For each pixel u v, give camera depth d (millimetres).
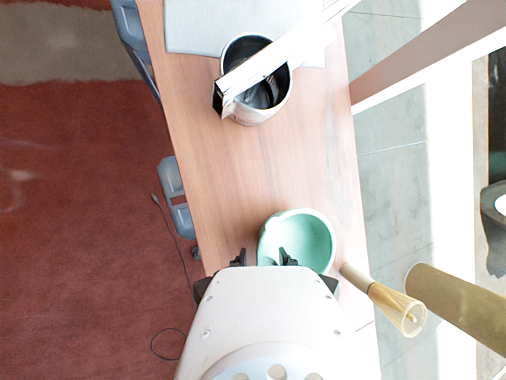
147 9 187
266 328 70
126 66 1041
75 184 1010
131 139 1078
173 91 200
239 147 229
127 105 1058
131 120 1070
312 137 262
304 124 256
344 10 159
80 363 1086
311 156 264
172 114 202
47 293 1009
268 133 240
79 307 1062
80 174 1014
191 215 217
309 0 242
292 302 87
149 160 1116
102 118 1025
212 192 222
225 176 226
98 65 1001
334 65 264
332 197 282
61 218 1003
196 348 65
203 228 222
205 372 51
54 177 979
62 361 1057
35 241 975
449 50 178
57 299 1026
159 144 1127
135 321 1164
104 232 1072
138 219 1123
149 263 1163
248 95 217
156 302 1195
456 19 169
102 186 1051
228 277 122
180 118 205
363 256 313
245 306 85
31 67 916
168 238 1187
